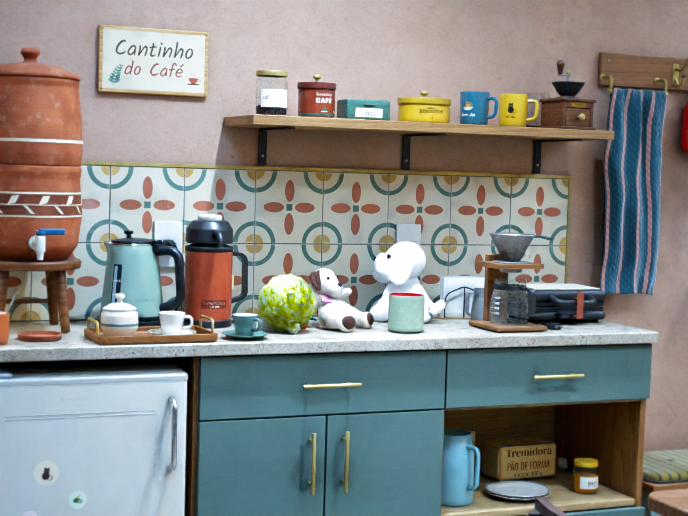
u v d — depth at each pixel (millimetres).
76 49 3238
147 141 3326
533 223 3777
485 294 3421
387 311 3424
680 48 3943
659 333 3992
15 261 2977
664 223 3968
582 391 3347
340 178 3531
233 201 3417
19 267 2943
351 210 3550
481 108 3460
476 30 3669
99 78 3253
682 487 3593
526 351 3272
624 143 3795
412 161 3622
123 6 3276
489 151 3714
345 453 3063
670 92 3941
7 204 2934
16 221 2937
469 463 3335
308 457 3061
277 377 3016
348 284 3563
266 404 3010
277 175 3459
